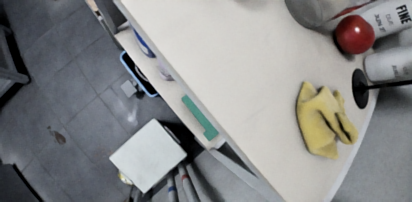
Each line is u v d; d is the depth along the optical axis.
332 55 0.203
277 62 0.164
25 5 0.638
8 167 0.516
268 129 0.154
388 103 0.274
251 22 0.158
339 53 0.211
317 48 0.191
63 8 0.747
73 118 0.757
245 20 0.155
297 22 0.182
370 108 0.242
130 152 0.579
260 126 0.151
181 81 0.142
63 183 0.695
